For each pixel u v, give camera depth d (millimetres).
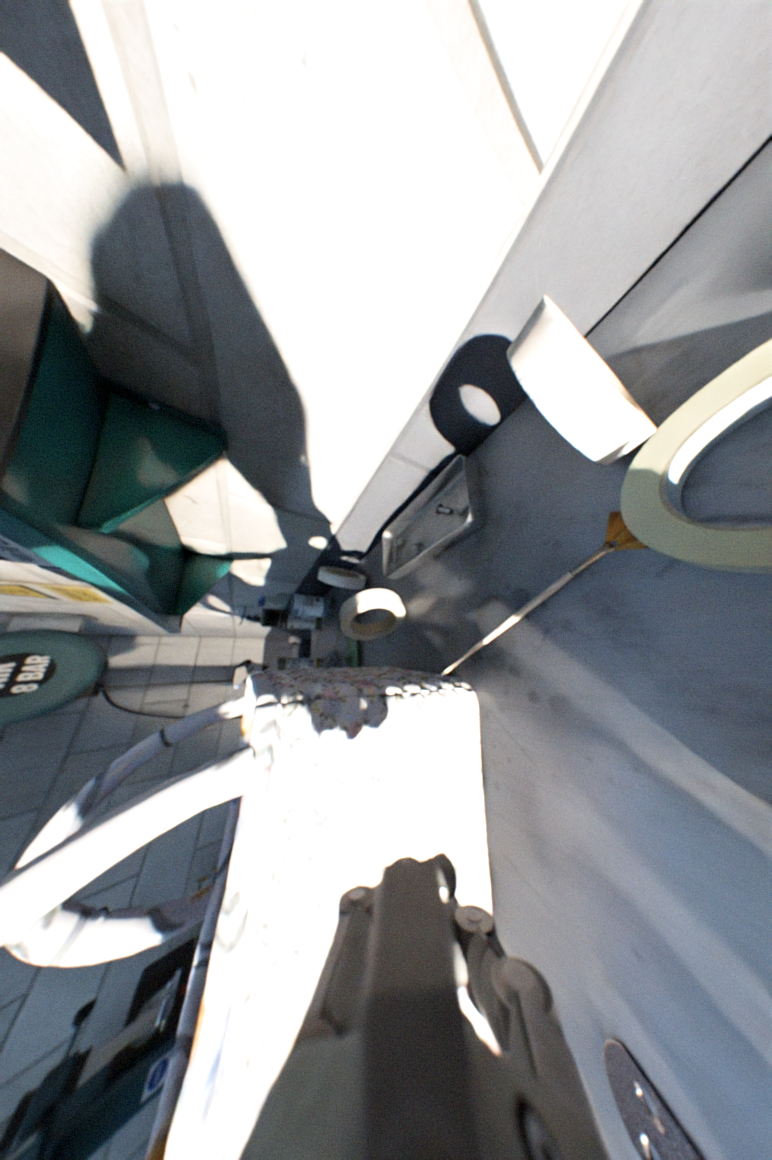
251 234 201
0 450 187
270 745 191
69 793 1459
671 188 203
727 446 174
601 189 197
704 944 170
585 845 210
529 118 177
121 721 1577
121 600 379
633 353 221
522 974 100
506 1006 94
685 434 169
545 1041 86
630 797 190
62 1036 1377
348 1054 60
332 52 162
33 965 1365
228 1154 169
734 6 170
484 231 201
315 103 170
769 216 186
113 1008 1431
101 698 1565
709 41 174
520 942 249
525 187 193
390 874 64
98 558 286
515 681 266
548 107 175
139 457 285
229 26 161
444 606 373
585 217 204
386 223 196
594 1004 209
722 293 191
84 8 164
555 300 234
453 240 203
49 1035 1366
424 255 207
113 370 278
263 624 859
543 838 234
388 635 509
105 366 276
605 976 203
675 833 175
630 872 190
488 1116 52
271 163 182
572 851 216
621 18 167
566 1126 58
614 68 174
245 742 371
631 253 220
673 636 178
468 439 347
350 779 216
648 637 187
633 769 189
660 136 188
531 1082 60
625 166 193
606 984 203
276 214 194
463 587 344
